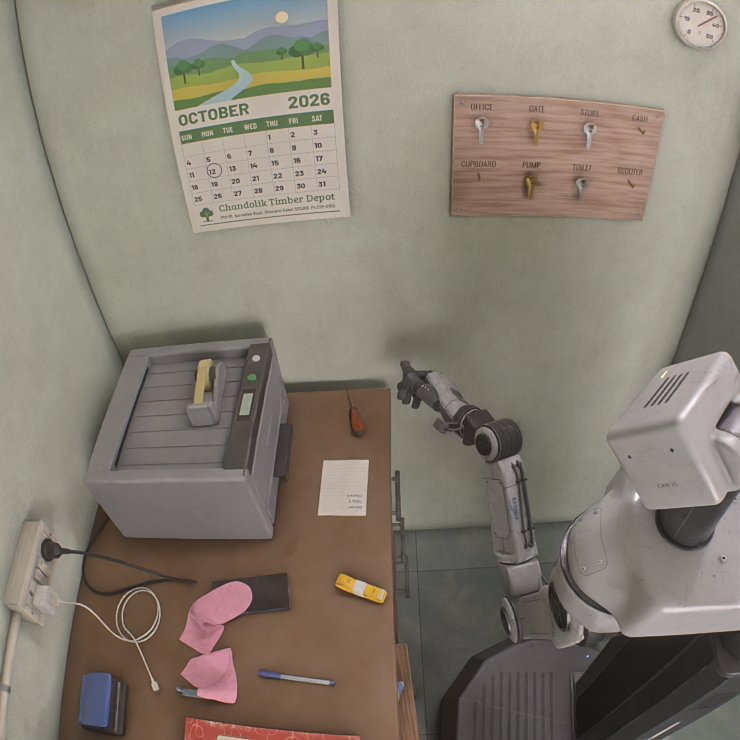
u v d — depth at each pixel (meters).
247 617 1.029
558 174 1.049
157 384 1.155
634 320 1.369
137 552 1.097
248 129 0.910
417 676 1.697
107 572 1.058
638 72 0.887
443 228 1.144
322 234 1.127
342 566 1.112
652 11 0.786
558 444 1.722
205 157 0.937
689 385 0.477
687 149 1.014
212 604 1.027
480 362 1.444
